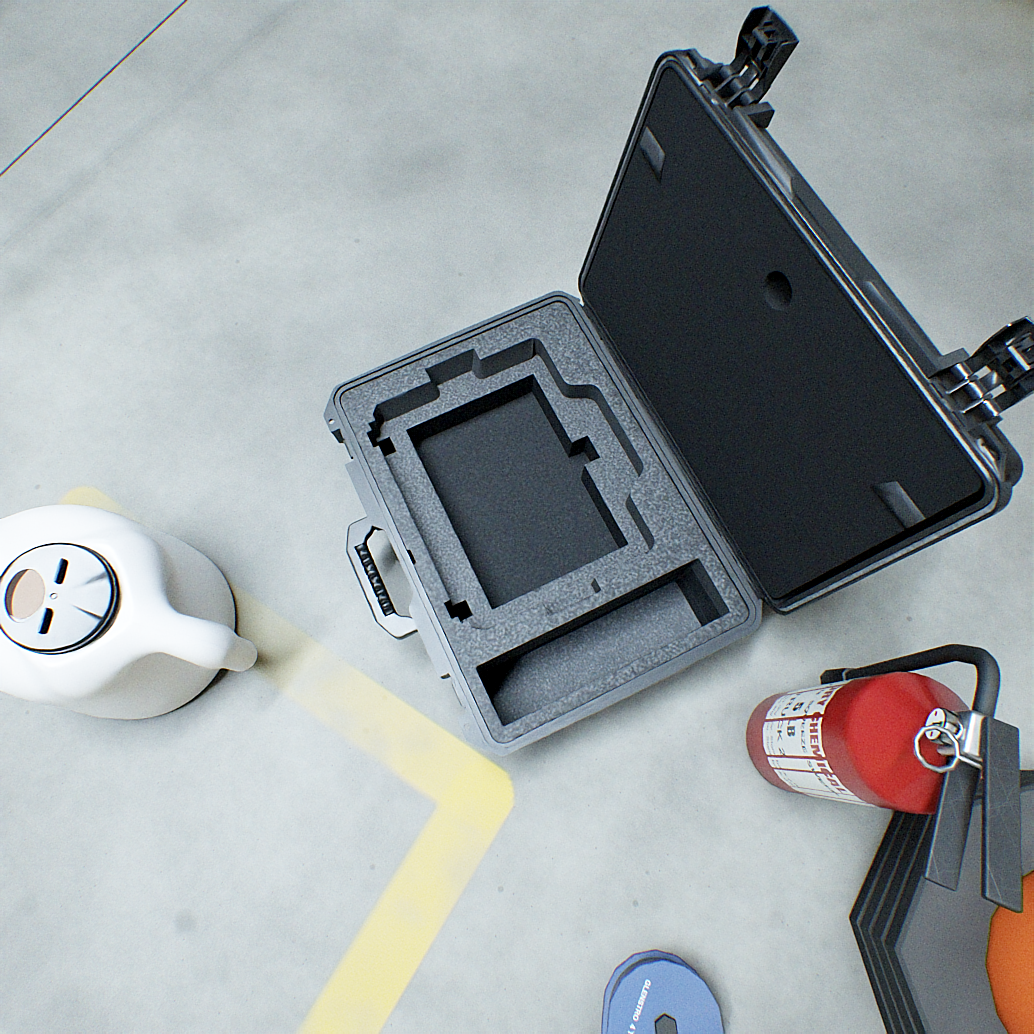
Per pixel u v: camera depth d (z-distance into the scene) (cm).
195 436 96.5
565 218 107.0
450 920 77.5
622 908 77.6
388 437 86.0
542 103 114.3
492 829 80.4
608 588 76.1
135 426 97.2
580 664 84.8
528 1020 74.4
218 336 101.5
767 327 61.3
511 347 85.9
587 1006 74.7
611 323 84.4
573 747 83.0
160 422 97.3
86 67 118.6
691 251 66.7
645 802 81.0
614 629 86.1
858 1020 73.9
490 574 85.3
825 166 109.4
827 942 76.2
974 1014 65.2
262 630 88.0
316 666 86.5
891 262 103.6
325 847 80.0
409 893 78.4
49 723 84.8
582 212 107.3
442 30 119.8
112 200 109.6
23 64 119.0
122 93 116.6
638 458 81.4
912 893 69.1
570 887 78.4
